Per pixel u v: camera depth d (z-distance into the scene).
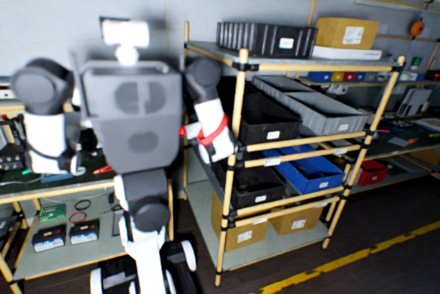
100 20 0.632
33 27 1.276
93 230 1.436
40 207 1.703
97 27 1.378
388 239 1.905
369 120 2.183
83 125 0.937
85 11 1.325
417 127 2.214
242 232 1.456
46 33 1.307
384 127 2.150
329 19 1.109
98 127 0.647
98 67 0.586
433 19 2.346
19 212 1.658
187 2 1.489
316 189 1.418
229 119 1.186
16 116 1.342
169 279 1.146
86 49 1.408
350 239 1.879
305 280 1.540
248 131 1.013
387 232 1.974
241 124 1.071
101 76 0.499
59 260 1.342
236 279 1.515
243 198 1.209
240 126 1.083
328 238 1.699
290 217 1.575
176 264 1.398
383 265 1.682
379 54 1.183
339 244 1.826
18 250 1.596
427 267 1.692
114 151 0.606
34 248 1.356
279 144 1.087
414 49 2.443
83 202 1.775
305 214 1.610
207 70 0.702
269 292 1.453
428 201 2.400
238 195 1.176
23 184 1.073
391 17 2.140
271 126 1.045
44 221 1.585
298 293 1.460
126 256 1.610
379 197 2.405
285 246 1.559
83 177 1.174
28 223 1.759
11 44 1.275
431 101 2.994
